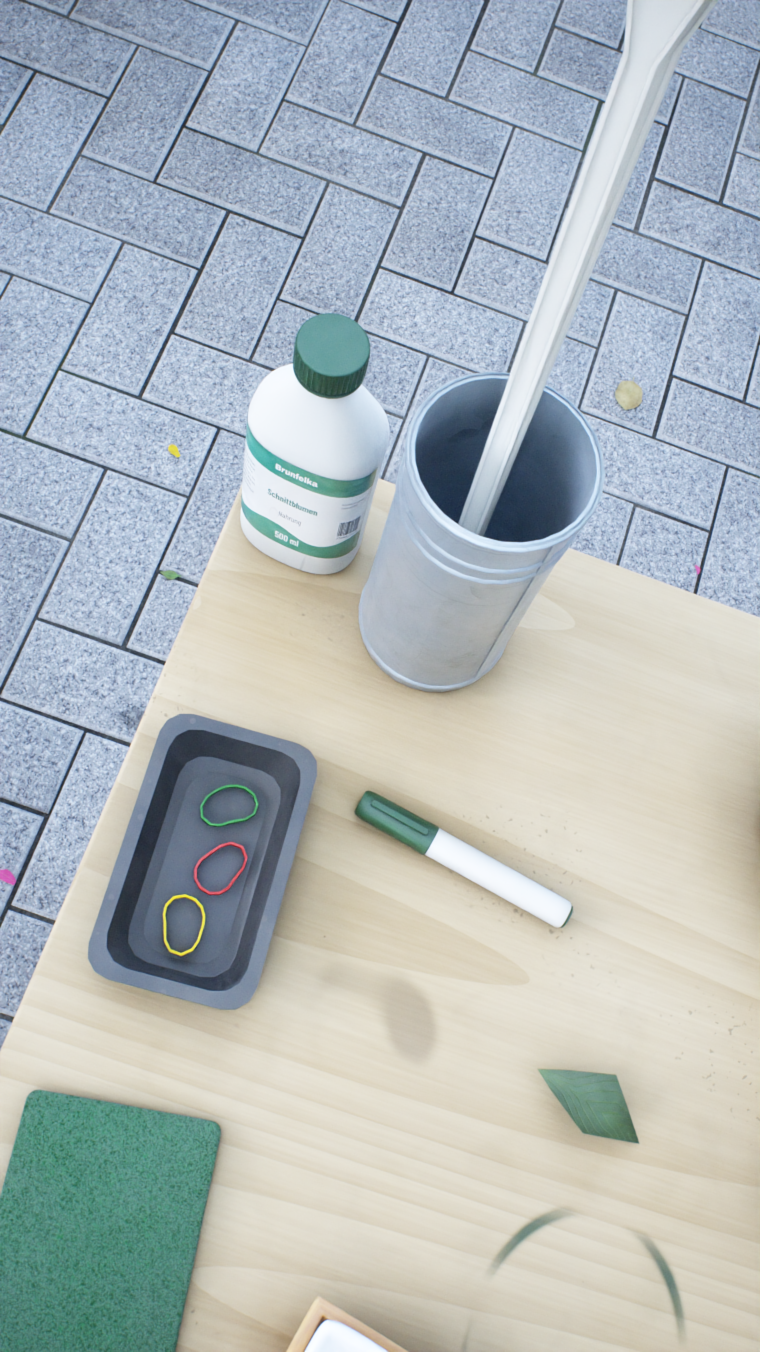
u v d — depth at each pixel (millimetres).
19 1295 607
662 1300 663
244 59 1845
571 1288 657
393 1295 642
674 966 725
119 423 1612
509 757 751
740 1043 716
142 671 1507
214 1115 657
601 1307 657
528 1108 685
